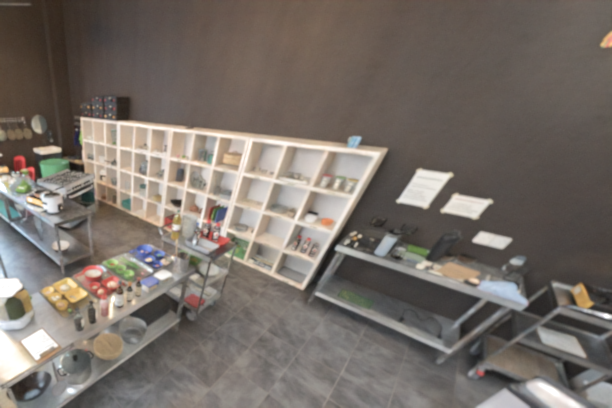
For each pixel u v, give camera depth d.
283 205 3.274
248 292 3.235
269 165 3.301
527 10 1.754
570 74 1.729
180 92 3.838
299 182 2.880
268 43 2.854
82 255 3.566
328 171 2.877
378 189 2.637
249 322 2.813
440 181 2.316
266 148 3.253
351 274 3.093
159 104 4.184
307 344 2.569
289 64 2.788
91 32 4.675
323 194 2.991
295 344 2.569
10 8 4.621
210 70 3.409
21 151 5.842
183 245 2.501
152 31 3.804
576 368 2.152
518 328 2.076
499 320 2.366
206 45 3.331
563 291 1.972
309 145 2.672
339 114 2.643
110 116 4.623
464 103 2.073
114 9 4.141
